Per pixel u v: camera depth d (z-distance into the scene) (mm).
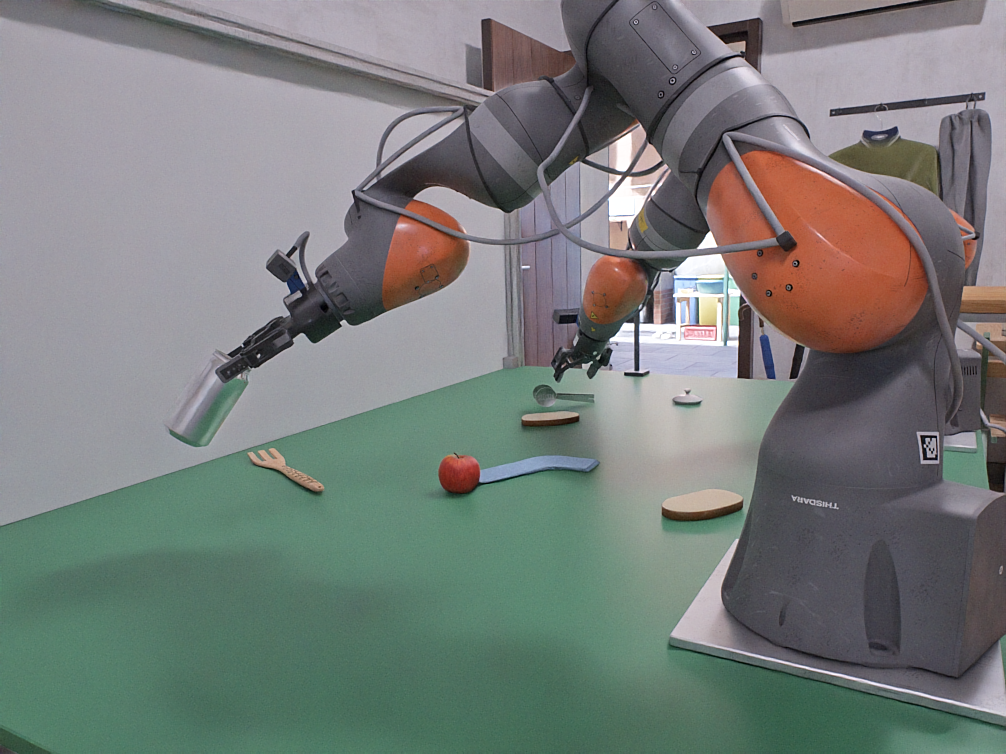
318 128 1717
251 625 845
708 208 797
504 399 2009
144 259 1365
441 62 3363
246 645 803
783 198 697
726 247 700
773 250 689
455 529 1108
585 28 882
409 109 1998
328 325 1029
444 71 3386
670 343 8565
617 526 1100
